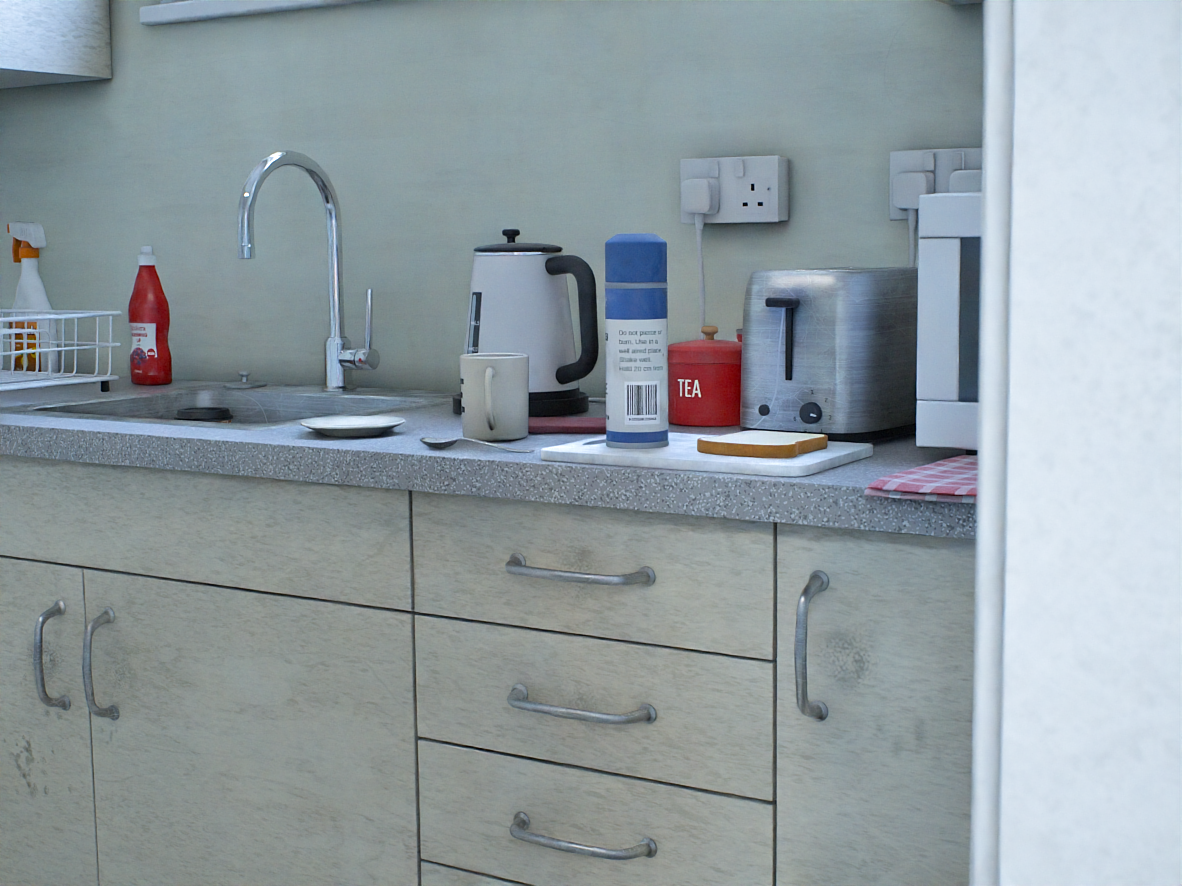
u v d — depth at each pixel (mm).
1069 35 433
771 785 1683
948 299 1695
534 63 2432
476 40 2482
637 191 2364
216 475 2048
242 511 2031
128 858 2208
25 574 2258
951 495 1494
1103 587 443
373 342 2646
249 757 2069
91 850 2246
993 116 450
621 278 1746
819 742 1649
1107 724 447
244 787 2079
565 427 2002
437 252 2561
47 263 3030
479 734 1873
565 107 2412
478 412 1932
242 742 2073
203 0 2730
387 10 2563
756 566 1666
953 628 1562
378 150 2600
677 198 2331
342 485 1942
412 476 1834
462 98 2506
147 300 2746
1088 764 451
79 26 2824
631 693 1760
